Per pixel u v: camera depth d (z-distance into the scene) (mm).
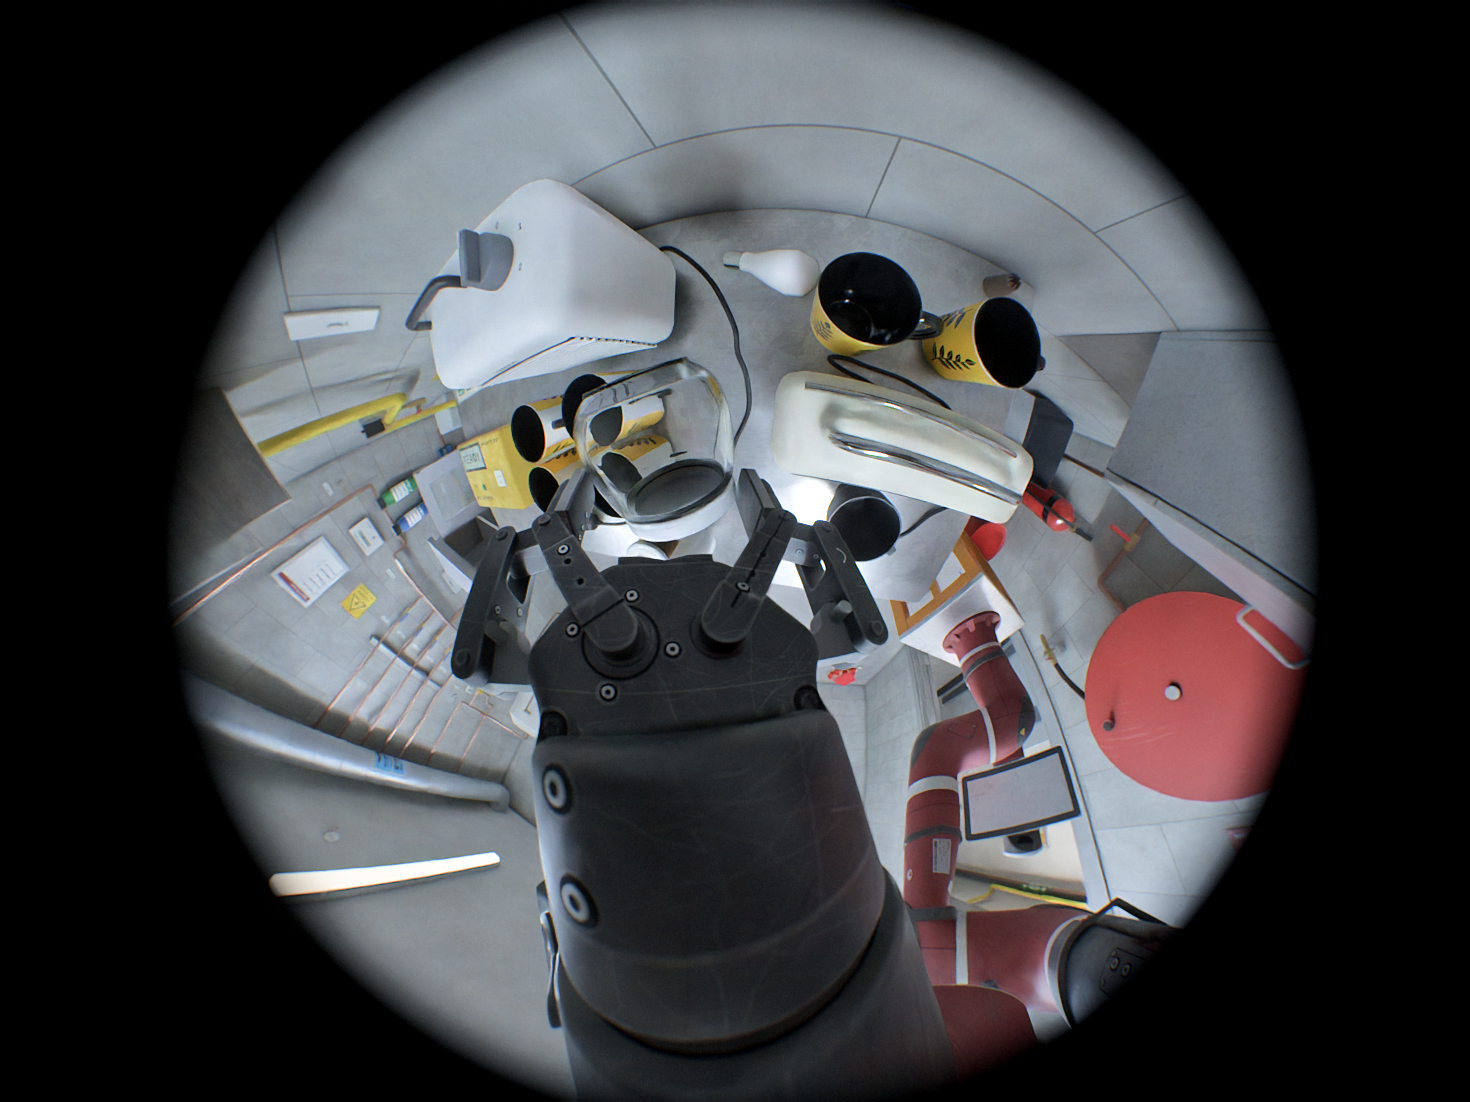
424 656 766
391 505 532
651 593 68
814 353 228
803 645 66
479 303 52
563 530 74
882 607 1668
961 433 124
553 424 228
